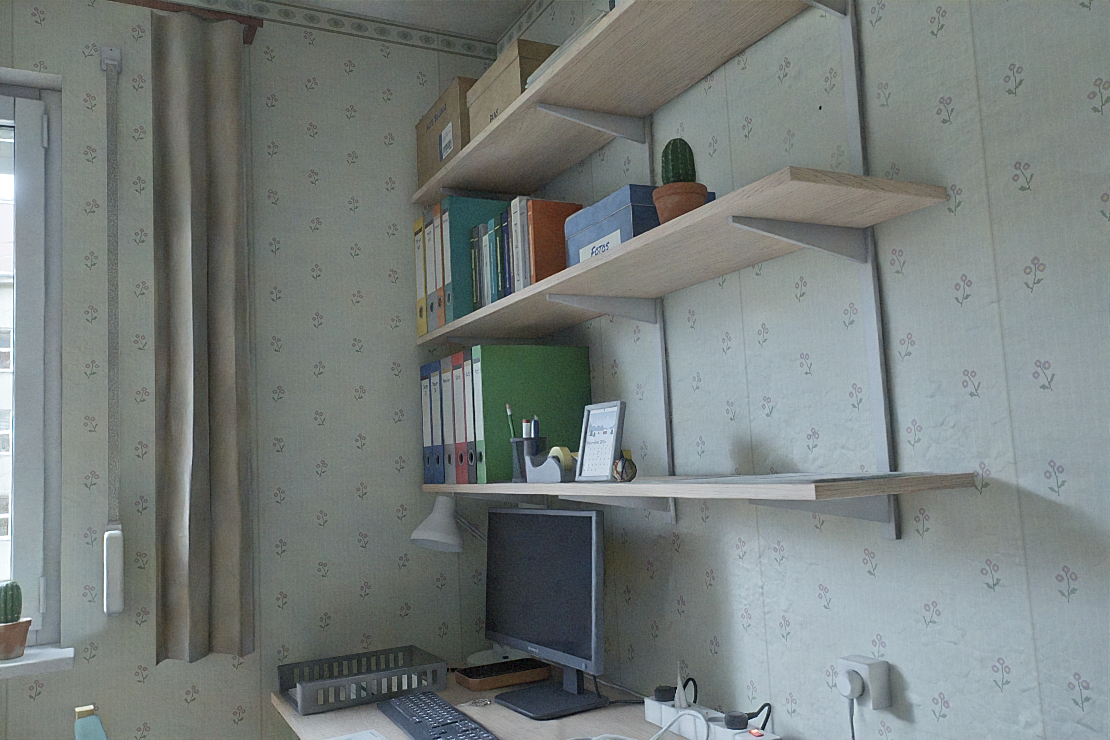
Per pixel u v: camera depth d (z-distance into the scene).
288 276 2.344
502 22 2.605
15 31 2.118
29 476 2.092
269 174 2.351
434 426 2.311
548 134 2.010
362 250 2.444
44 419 2.129
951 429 1.263
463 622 2.458
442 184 2.326
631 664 2.024
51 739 1.995
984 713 1.219
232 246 2.144
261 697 2.201
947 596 1.270
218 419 2.138
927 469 1.300
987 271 1.212
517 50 1.879
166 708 2.104
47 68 2.140
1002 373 1.192
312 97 2.428
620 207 1.541
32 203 2.158
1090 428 1.088
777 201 1.209
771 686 1.602
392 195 2.501
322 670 2.208
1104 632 1.074
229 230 2.158
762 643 1.623
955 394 1.257
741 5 1.477
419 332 2.412
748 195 1.190
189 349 2.092
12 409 2.123
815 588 1.503
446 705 1.885
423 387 2.392
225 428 2.120
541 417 2.085
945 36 1.273
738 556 1.684
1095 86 1.084
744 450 1.667
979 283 1.223
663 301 1.907
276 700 2.106
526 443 1.972
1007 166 1.186
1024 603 1.166
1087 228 1.091
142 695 2.084
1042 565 1.143
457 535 2.186
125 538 2.104
